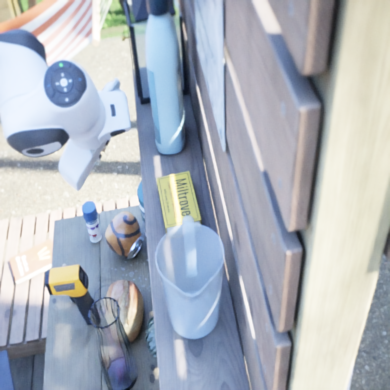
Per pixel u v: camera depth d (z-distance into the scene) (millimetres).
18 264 2126
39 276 2104
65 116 804
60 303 1283
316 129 323
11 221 2311
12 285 2085
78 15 2296
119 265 1345
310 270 404
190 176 898
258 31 391
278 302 437
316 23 277
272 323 490
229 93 566
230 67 556
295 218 371
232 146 591
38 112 803
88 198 2868
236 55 497
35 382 2185
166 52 843
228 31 526
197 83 912
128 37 1085
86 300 1182
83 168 984
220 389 677
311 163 340
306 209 366
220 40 558
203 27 695
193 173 940
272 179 406
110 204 2335
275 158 387
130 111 3348
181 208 852
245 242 580
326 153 330
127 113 941
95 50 3861
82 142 914
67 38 2263
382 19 276
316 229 374
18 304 2024
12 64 820
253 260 541
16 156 3142
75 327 1236
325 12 273
